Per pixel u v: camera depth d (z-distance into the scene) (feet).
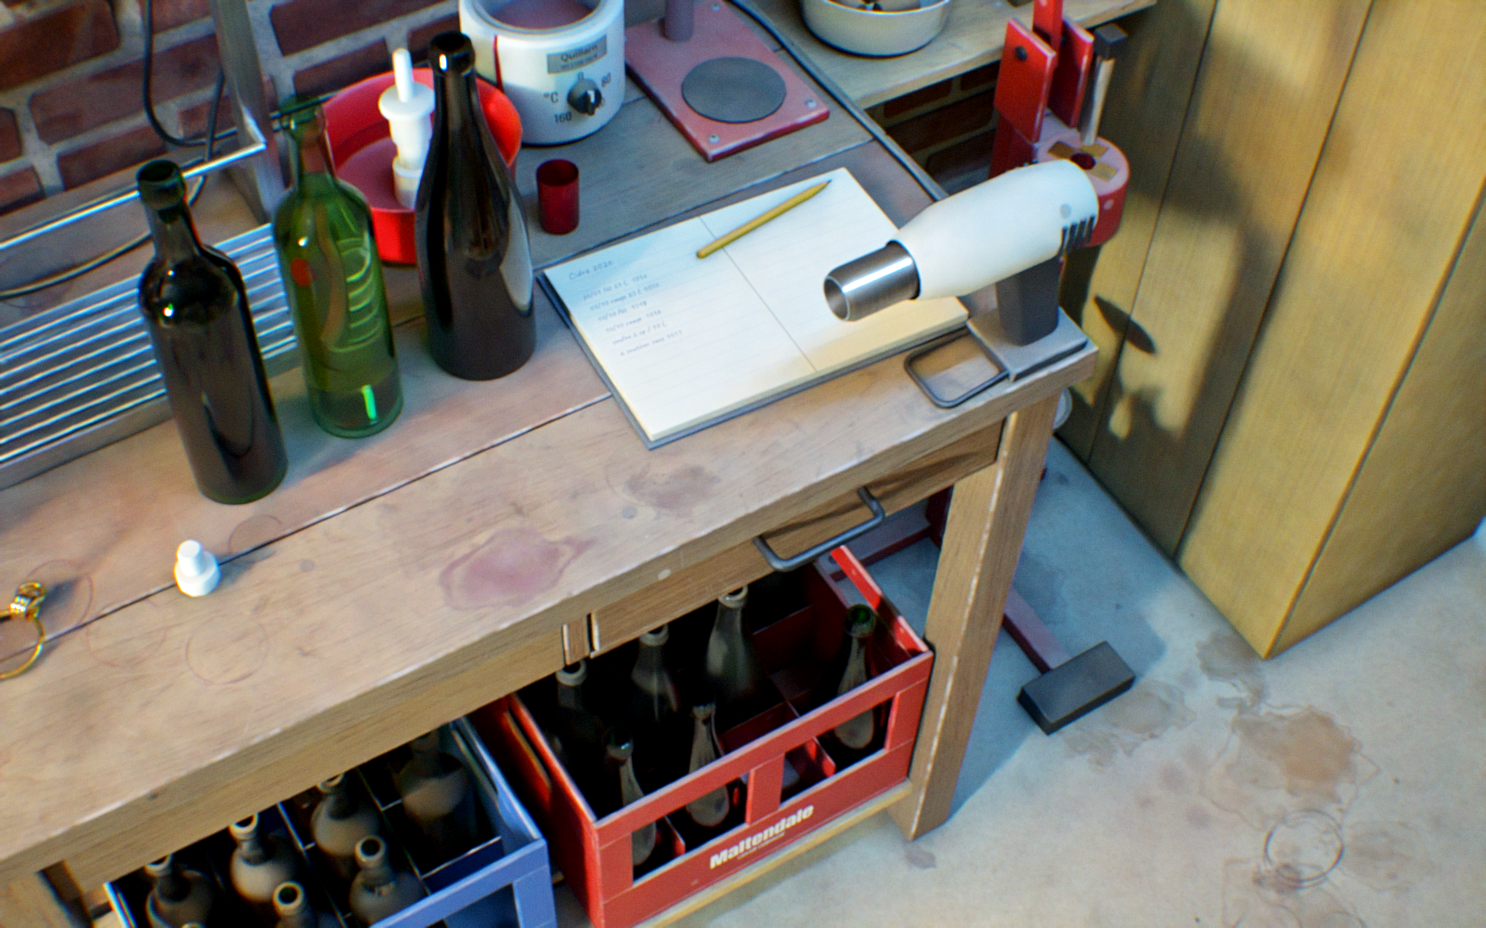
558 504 4.283
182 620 4.037
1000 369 4.585
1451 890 6.727
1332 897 6.709
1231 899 6.702
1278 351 6.453
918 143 7.127
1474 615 7.587
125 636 4.003
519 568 4.159
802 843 6.397
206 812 4.109
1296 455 6.603
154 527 4.205
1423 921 6.641
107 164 5.071
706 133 5.100
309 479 4.311
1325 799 6.989
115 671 3.942
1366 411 6.141
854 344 4.586
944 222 4.082
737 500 4.305
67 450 4.289
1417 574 7.725
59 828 3.683
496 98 4.875
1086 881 6.747
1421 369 6.004
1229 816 6.936
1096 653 7.289
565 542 4.209
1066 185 4.181
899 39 5.619
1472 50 5.028
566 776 5.549
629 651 6.737
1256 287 6.418
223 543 4.181
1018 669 7.364
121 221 4.885
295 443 4.383
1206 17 6.044
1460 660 7.433
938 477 4.877
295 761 4.162
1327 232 5.950
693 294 4.686
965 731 6.297
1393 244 5.682
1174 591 7.637
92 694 3.901
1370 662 7.419
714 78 5.249
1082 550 7.767
